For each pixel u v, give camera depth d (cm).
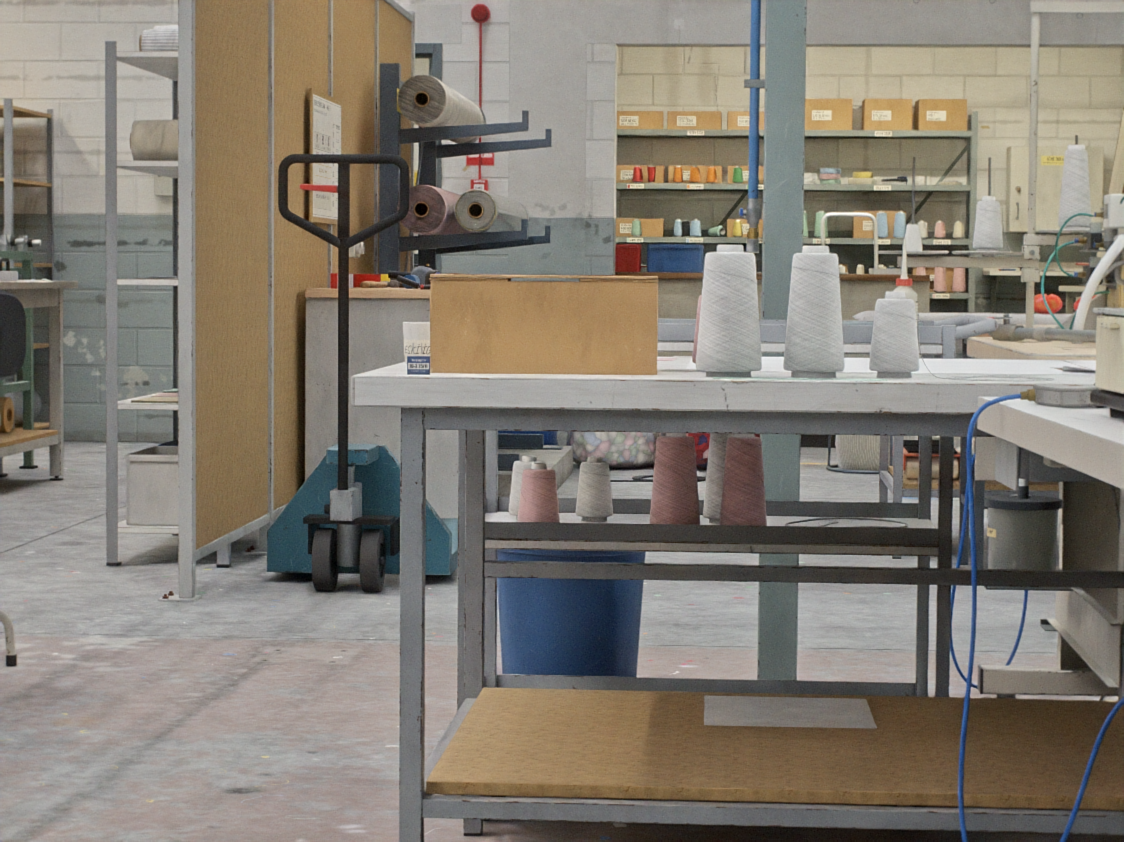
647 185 1550.0
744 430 310.5
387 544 709.3
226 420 719.2
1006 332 457.1
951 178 1568.4
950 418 308.5
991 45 1255.0
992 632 624.3
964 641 608.5
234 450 731.2
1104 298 475.8
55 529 853.3
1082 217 483.2
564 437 1274.7
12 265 1211.8
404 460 313.6
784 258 484.0
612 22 1260.1
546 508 409.3
